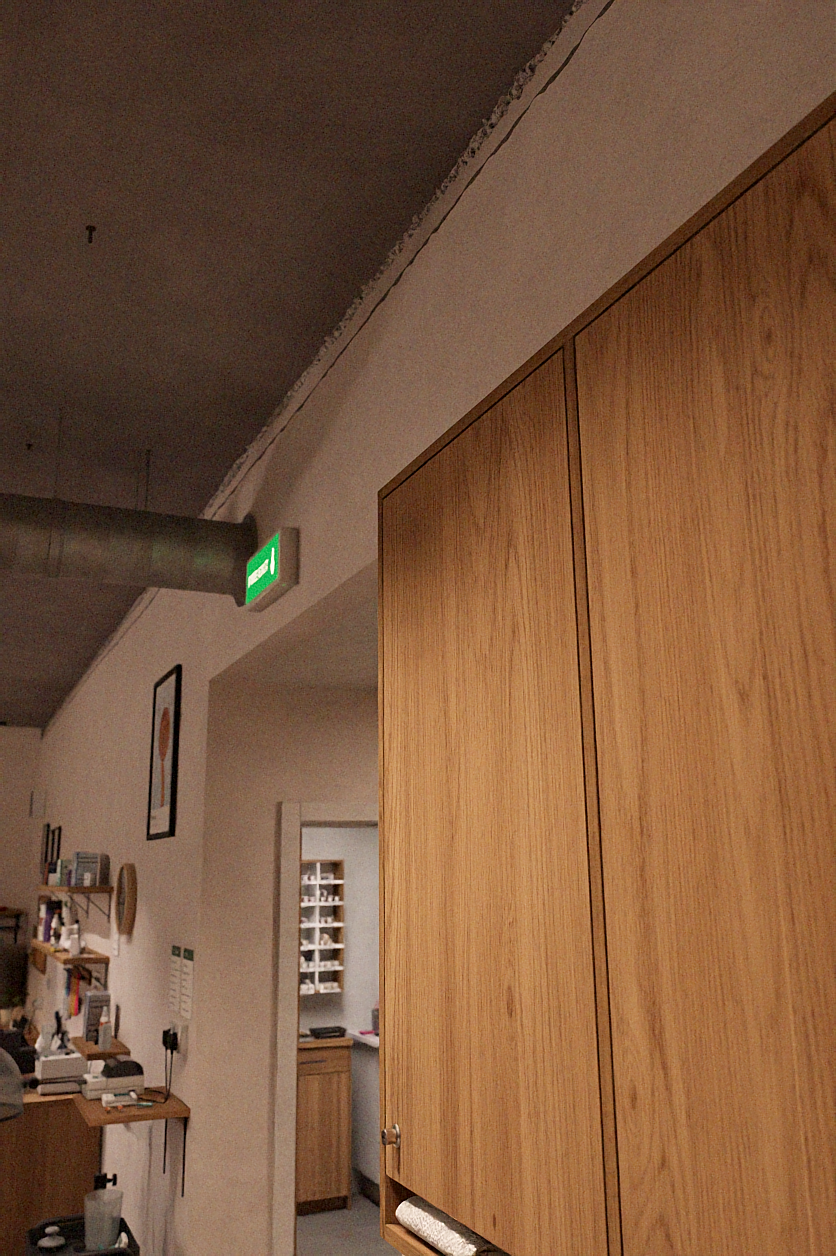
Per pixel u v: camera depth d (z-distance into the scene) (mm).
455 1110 1175
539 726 1081
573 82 1588
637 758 924
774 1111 741
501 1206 1067
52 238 2236
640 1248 862
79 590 4960
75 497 3753
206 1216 3123
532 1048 1039
